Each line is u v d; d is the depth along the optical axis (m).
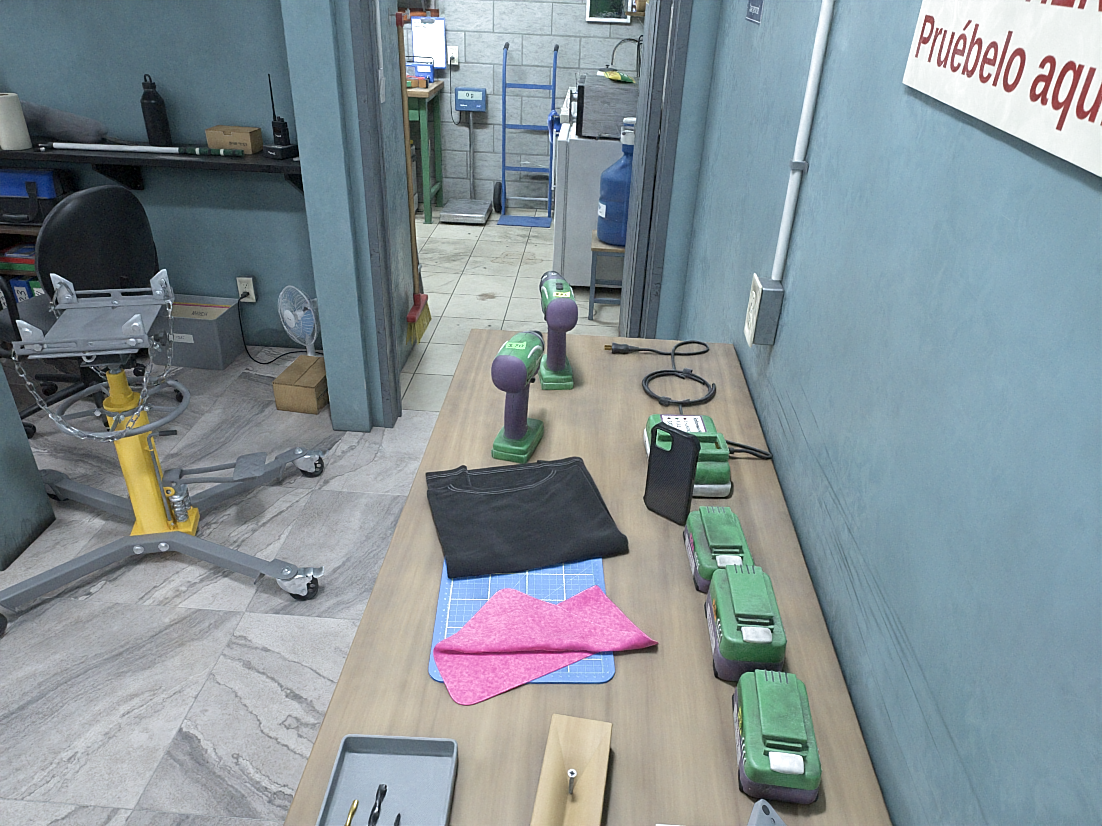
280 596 2.272
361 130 2.540
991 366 0.649
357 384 2.961
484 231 5.412
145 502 2.301
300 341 3.680
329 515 2.608
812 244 1.196
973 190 0.698
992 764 0.610
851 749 0.845
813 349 1.156
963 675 0.663
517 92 5.547
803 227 1.253
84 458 2.844
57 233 2.520
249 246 3.460
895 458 0.833
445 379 3.484
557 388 1.530
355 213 2.682
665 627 0.991
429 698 0.882
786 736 0.788
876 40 0.971
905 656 0.778
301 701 1.956
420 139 5.705
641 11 4.627
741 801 0.787
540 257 4.978
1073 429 0.536
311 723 1.901
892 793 0.788
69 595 2.244
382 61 2.851
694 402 1.491
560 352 1.509
